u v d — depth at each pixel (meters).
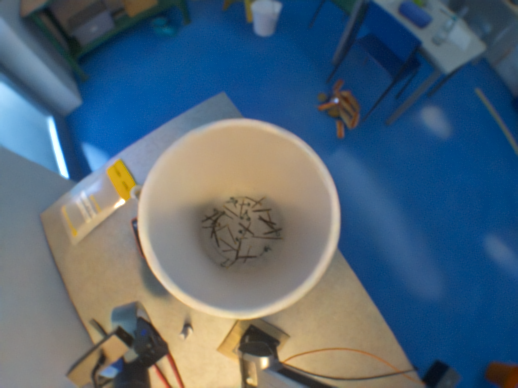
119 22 1.695
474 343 1.327
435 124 1.742
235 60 1.797
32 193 0.652
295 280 0.337
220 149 0.416
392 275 1.455
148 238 0.319
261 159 0.453
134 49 1.824
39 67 1.145
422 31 1.043
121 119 1.653
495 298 1.411
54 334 0.445
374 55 1.315
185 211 0.483
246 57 1.808
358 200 1.563
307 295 0.570
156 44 1.836
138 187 0.588
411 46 0.989
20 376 0.278
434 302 1.412
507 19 1.476
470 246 1.510
